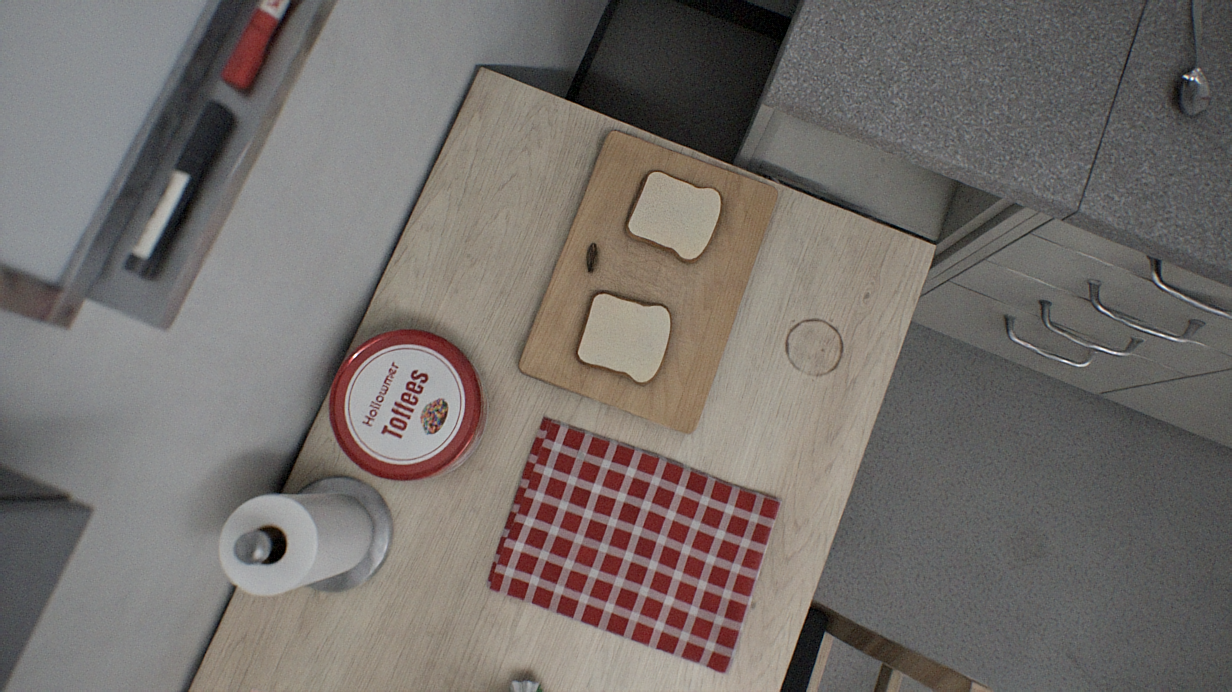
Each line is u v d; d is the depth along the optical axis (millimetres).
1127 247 1143
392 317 1154
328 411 1131
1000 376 1906
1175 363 1443
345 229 1008
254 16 603
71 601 748
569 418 1135
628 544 1103
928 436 1881
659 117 1995
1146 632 1818
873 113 1044
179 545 911
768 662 1087
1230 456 1884
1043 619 1819
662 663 1085
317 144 857
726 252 1154
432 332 1152
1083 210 1028
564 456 1121
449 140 1198
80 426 662
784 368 1151
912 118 1044
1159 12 1073
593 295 1141
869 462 1869
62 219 543
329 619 1087
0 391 564
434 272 1166
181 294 586
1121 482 1871
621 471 1119
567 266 1147
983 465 1872
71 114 516
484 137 1199
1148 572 1839
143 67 560
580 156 1197
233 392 893
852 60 1055
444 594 1095
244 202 766
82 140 533
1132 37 1067
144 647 926
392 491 1115
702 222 1147
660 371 1126
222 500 972
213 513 962
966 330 1693
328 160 894
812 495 1123
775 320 1162
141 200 595
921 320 1741
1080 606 1825
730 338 1157
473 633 1087
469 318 1156
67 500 559
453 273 1166
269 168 785
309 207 895
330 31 794
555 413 1136
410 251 1170
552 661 1083
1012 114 1047
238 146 603
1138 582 1835
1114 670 1804
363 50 873
